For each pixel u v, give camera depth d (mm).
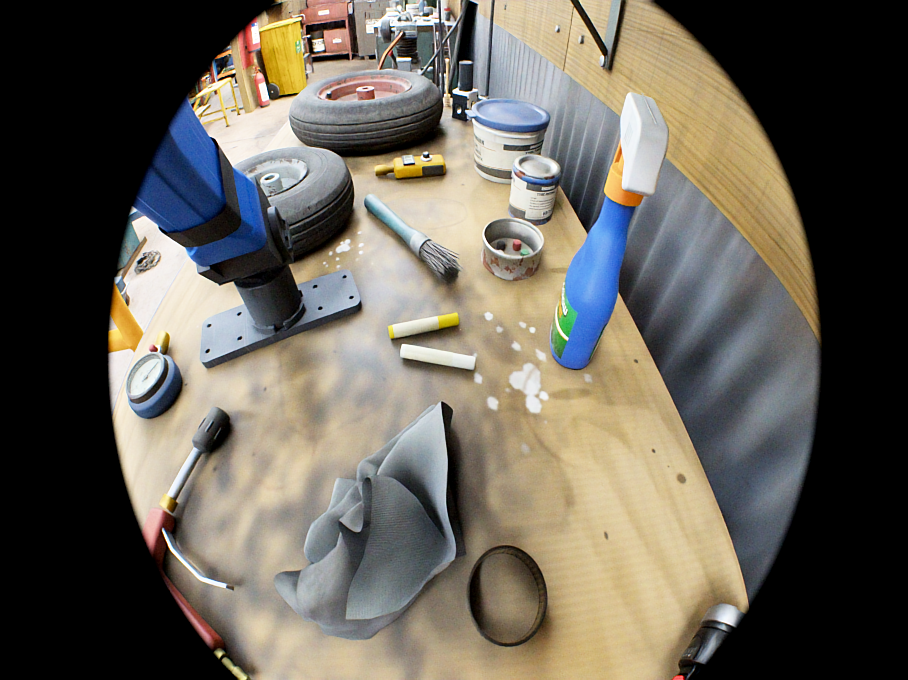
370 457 273
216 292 409
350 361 351
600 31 415
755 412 353
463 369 350
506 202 566
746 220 234
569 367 352
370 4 4854
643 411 328
